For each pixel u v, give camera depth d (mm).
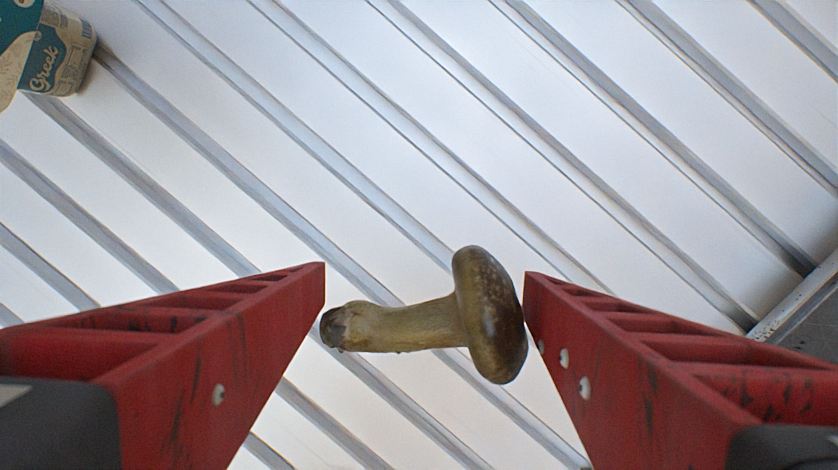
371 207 238
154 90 239
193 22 233
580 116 225
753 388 57
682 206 227
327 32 229
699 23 217
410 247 239
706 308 233
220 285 98
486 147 230
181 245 248
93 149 246
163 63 236
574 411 88
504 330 114
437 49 238
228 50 233
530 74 225
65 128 245
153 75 237
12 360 62
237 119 237
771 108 219
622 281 234
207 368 66
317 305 132
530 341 242
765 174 223
